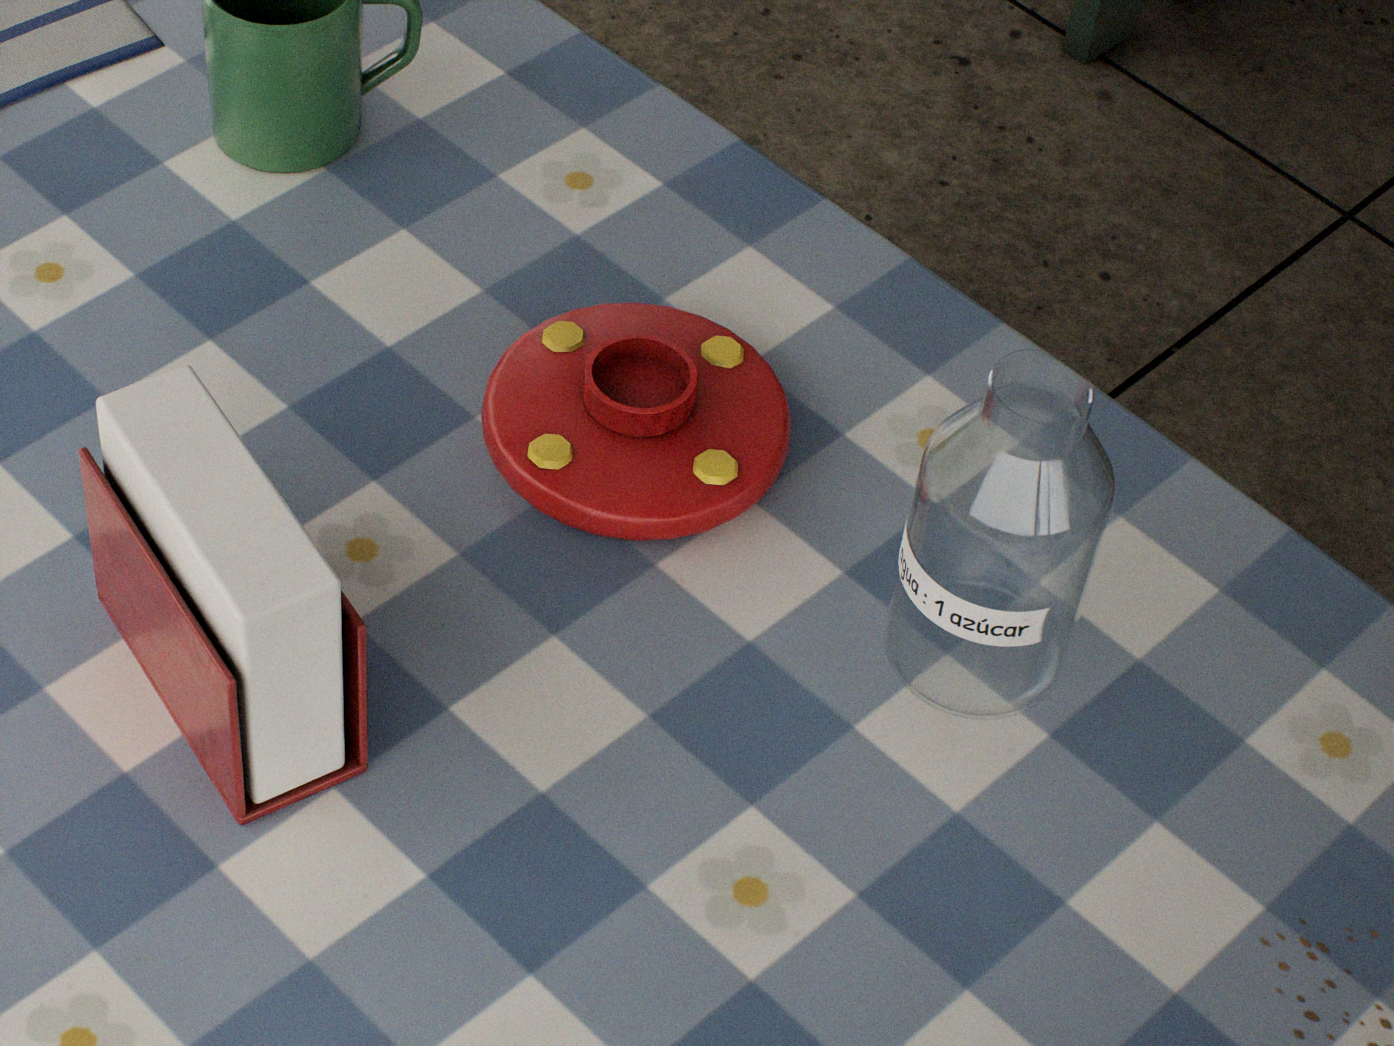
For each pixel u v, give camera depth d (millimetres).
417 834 1046
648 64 2586
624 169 1325
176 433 1019
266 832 1045
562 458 1148
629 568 1144
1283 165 2516
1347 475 2232
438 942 1012
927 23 2649
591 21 2631
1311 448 2253
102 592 1111
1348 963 1012
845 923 1022
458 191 1310
